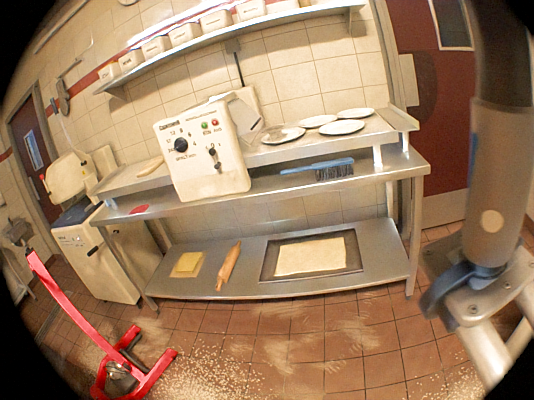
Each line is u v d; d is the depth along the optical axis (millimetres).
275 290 1402
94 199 1485
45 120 1678
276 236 1863
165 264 1828
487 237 84
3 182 1869
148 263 1920
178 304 1713
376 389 890
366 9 1194
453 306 90
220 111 931
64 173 1305
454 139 1458
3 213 1821
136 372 1076
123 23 1303
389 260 1375
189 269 1689
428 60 1261
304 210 1831
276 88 1476
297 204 1814
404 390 829
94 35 1331
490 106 66
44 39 1260
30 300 1836
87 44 1362
